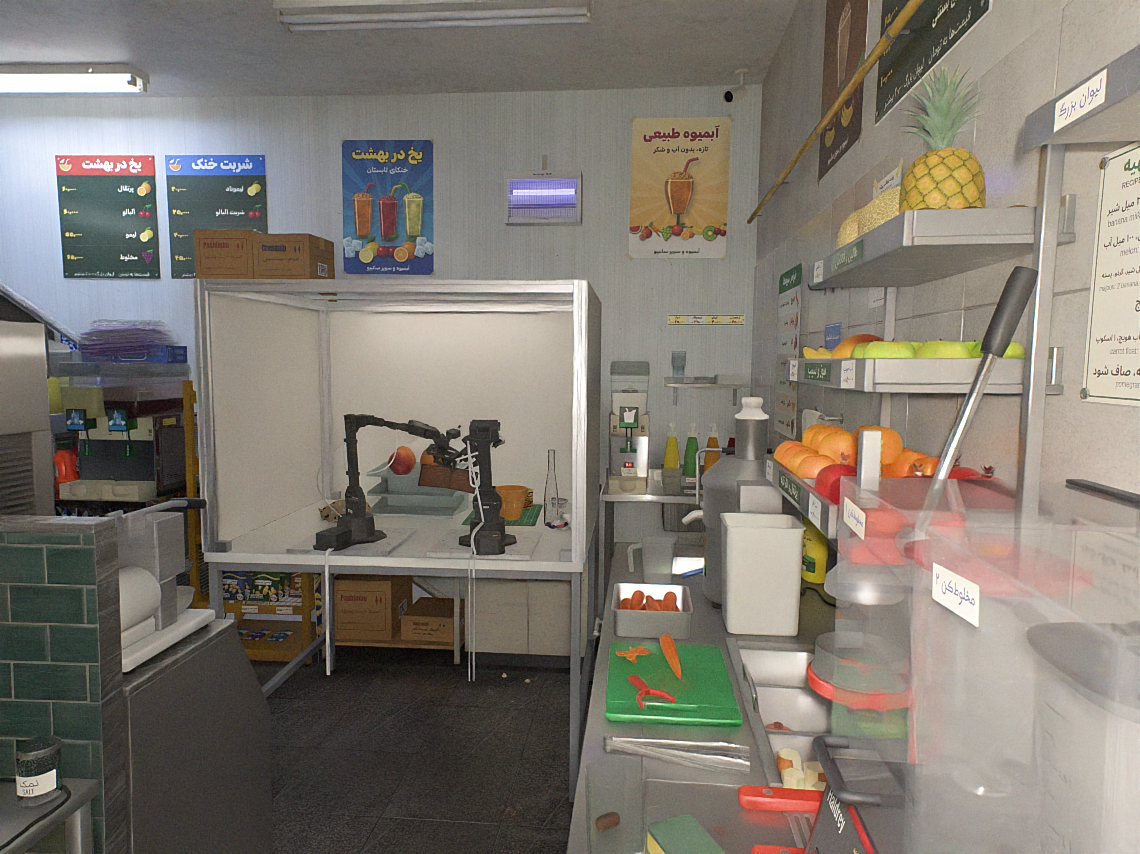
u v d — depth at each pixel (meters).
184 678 1.774
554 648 3.695
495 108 3.997
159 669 1.683
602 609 4.187
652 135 3.928
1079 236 1.005
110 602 1.515
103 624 1.498
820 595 2.004
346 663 3.808
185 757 1.788
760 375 3.658
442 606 3.984
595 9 3.052
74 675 1.503
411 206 4.087
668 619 1.689
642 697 1.379
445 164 4.050
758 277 3.792
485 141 4.018
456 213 4.068
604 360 4.060
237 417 2.829
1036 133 0.699
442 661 3.834
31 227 4.313
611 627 1.767
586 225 4.004
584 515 2.498
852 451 1.346
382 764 2.874
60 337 4.357
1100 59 0.976
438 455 3.021
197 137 4.171
